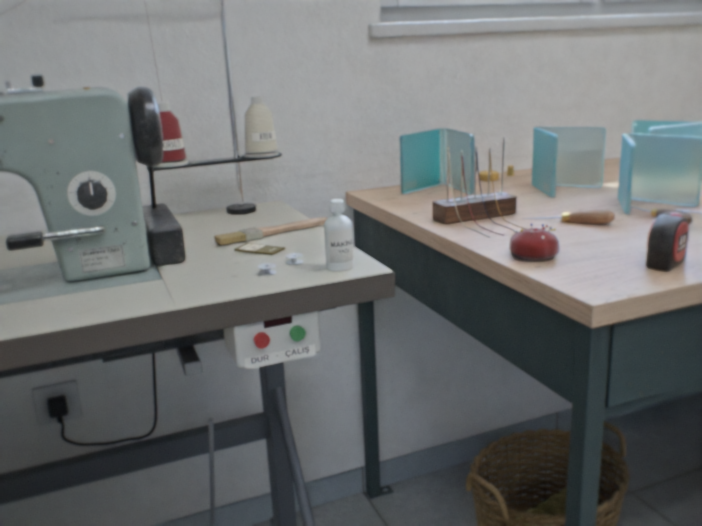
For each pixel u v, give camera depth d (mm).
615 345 850
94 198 932
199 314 866
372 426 1655
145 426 1479
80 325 816
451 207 1187
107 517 1501
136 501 1517
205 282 948
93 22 1236
